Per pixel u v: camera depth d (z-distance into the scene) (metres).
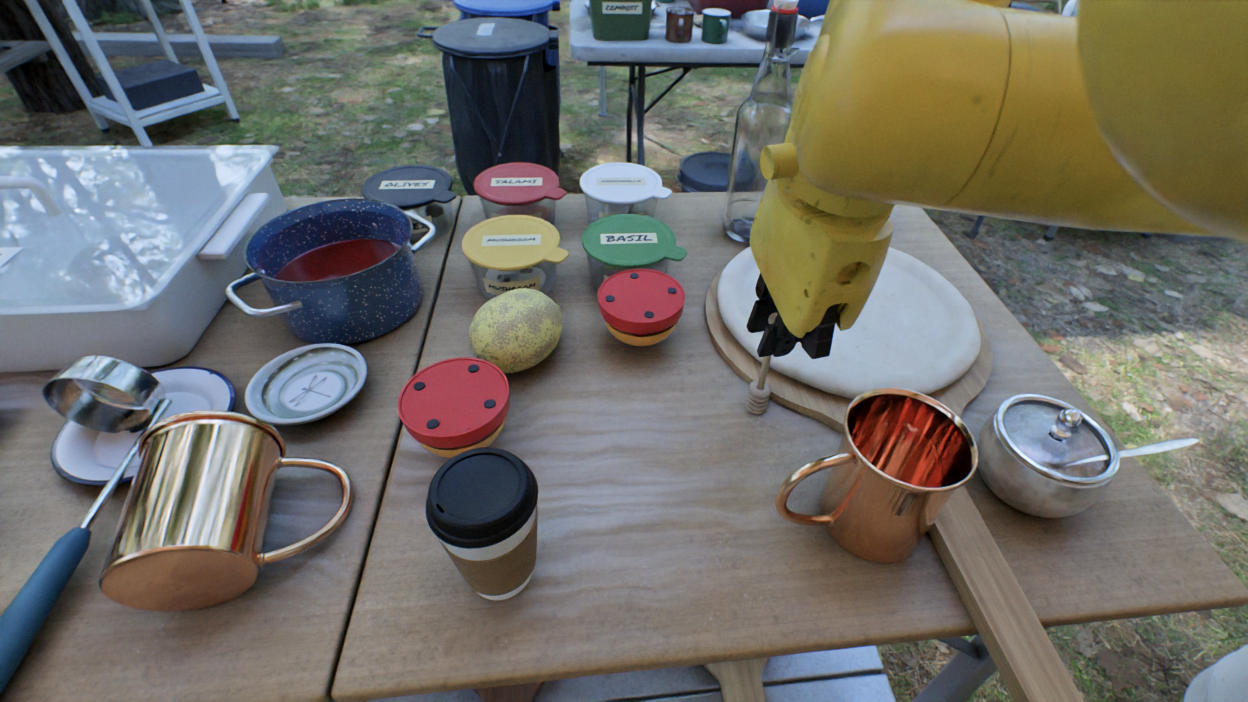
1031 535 0.471
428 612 0.405
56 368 0.545
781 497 0.406
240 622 0.395
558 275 0.698
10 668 0.358
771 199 0.405
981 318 0.674
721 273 0.707
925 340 0.618
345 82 3.413
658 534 0.456
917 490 0.377
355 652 0.384
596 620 0.406
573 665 0.385
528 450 0.509
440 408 0.464
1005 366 0.616
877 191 0.228
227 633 0.389
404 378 0.565
